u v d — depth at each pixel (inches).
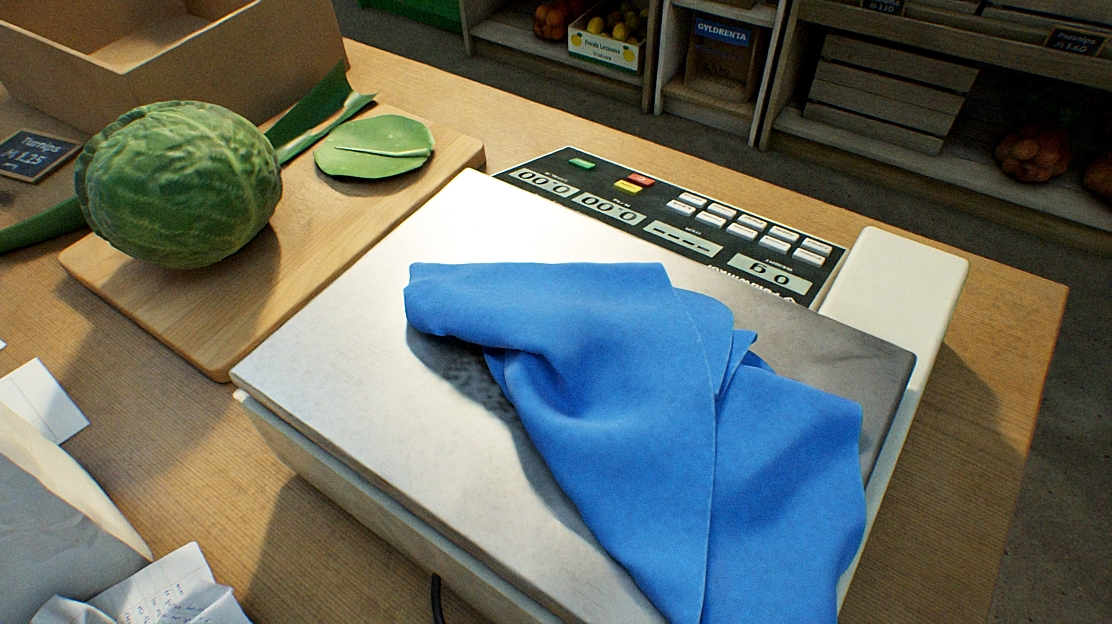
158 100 26.33
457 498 13.33
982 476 18.03
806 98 81.99
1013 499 17.58
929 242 23.93
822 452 13.34
